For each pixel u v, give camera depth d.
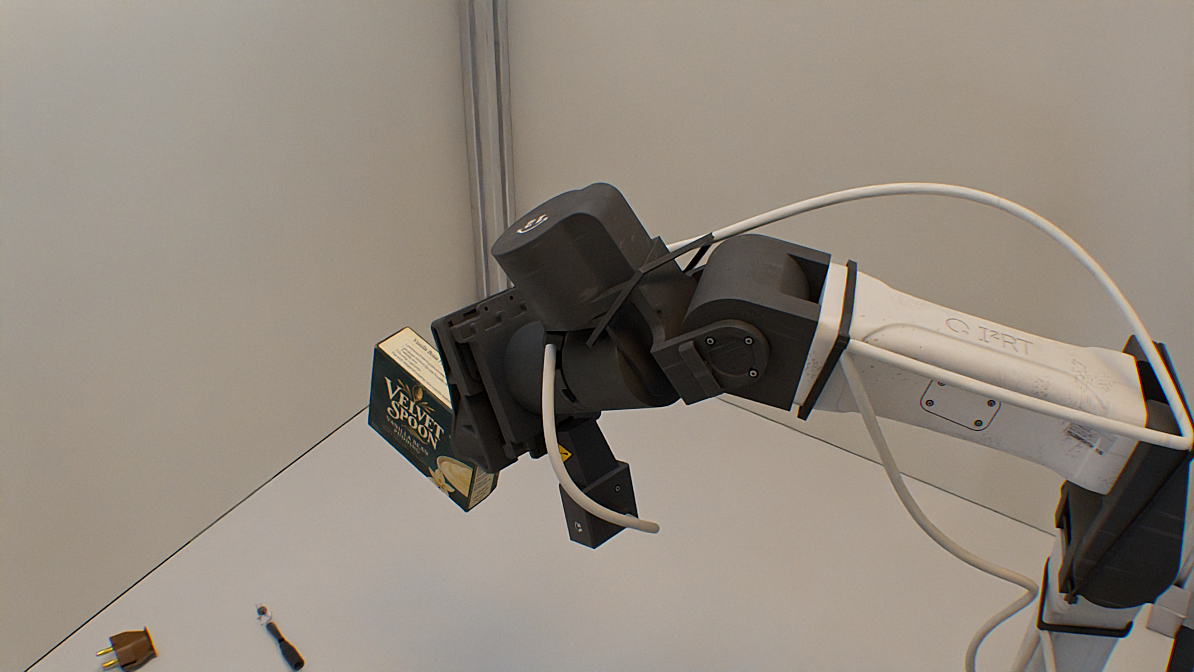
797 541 1.040
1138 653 0.889
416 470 1.134
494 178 1.214
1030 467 1.009
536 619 0.963
